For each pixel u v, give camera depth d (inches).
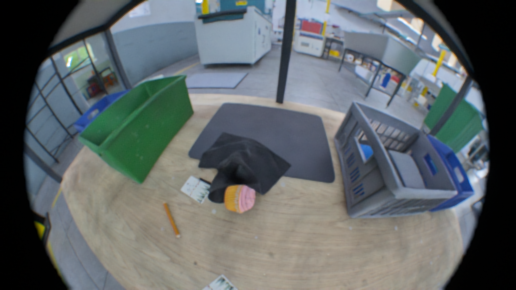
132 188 11.17
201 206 10.92
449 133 17.03
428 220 7.22
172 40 89.14
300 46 127.68
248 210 10.94
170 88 13.19
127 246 6.98
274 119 19.35
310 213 10.68
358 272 6.39
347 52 177.93
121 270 5.15
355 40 47.88
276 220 10.37
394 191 5.38
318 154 15.10
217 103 22.75
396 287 3.85
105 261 4.94
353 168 11.18
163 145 14.78
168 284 5.82
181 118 17.51
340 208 10.77
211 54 62.90
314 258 7.98
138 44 57.46
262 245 8.95
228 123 18.52
